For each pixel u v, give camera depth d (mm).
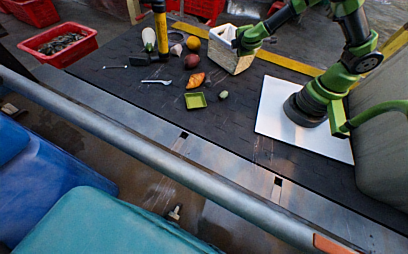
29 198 217
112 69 770
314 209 497
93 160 519
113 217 119
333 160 601
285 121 671
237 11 3088
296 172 560
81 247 106
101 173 499
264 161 573
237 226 453
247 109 705
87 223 114
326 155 597
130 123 610
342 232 468
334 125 499
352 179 565
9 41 1961
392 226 490
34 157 201
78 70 745
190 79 735
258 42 450
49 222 113
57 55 1430
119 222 117
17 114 558
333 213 495
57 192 256
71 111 251
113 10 2652
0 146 164
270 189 519
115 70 768
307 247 183
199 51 922
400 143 475
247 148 596
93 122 243
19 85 272
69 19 2370
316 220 480
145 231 117
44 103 261
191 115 658
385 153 503
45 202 243
